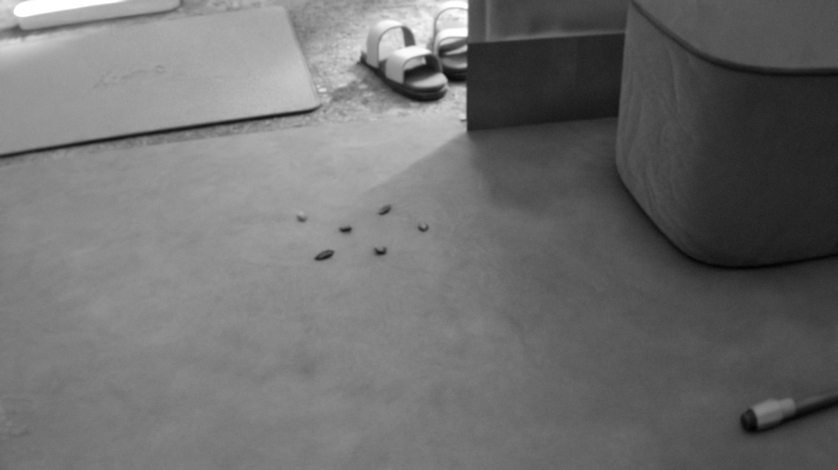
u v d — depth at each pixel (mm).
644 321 908
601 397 823
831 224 948
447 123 1261
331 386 844
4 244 1045
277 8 1648
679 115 923
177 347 891
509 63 1198
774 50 1132
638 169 1038
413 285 966
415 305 939
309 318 925
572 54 1206
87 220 1083
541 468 756
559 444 777
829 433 767
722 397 815
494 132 1238
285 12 1630
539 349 879
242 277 984
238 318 927
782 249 954
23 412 815
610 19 1184
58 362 873
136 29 1595
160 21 1622
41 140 1257
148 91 1373
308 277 981
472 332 903
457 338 896
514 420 803
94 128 1279
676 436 778
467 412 813
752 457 751
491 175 1146
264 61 1449
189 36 1552
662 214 997
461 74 1378
